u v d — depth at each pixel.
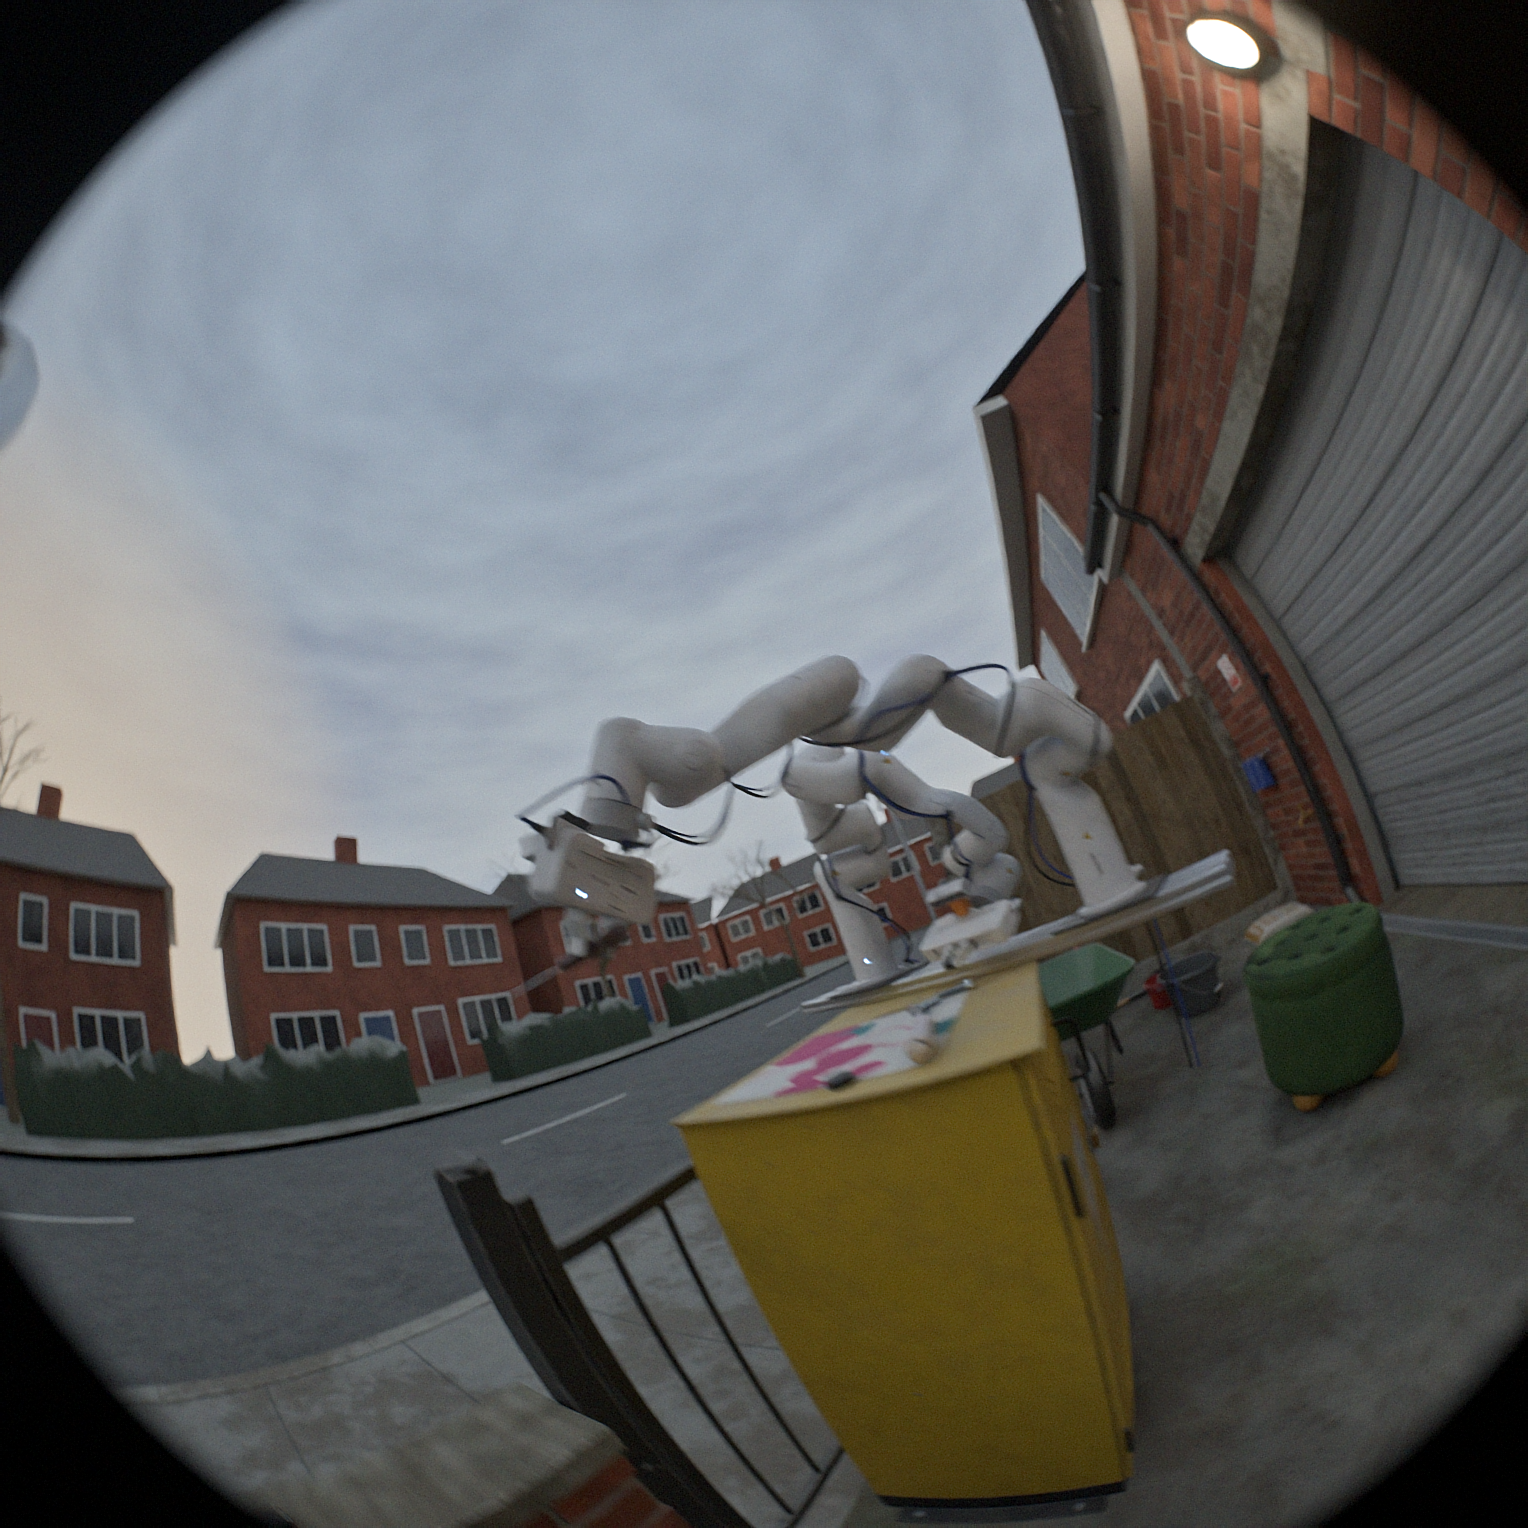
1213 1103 1.140
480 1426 0.156
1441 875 1.080
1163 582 2.703
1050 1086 0.470
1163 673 4.012
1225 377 1.156
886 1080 0.461
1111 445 2.183
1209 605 2.167
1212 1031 1.616
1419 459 0.603
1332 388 0.797
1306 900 2.167
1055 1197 0.346
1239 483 1.535
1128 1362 0.320
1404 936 1.076
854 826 1.123
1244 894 2.487
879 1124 0.435
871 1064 0.541
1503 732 0.617
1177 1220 0.741
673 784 0.573
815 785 0.962
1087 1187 0.476
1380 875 1.476
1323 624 1.554
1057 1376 0.263
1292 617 1.784
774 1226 0.451
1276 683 1.916
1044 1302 0.310
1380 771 1.452
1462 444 0.396
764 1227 0.456
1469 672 0.736
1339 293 0.487
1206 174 0.476
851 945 1.119
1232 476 1.501
